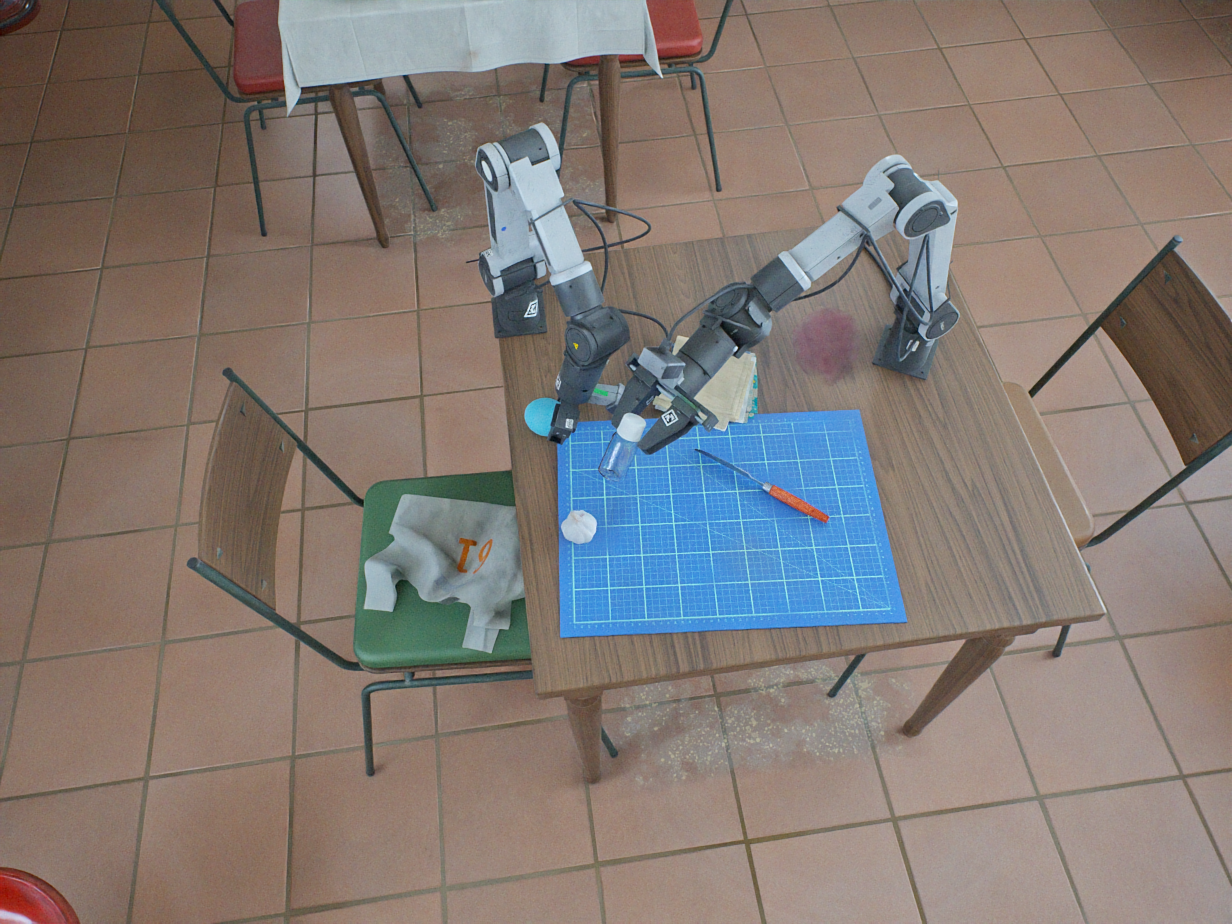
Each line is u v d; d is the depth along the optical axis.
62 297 2.662
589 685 1.262
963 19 3.276
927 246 1.246
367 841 1.874
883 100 3.054
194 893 1.829
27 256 2.750
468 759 1.955
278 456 1.565
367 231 2.781
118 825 1.899
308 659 2.078
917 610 1.309
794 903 1.801
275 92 2.477
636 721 1.991
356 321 2.597
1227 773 1.914
